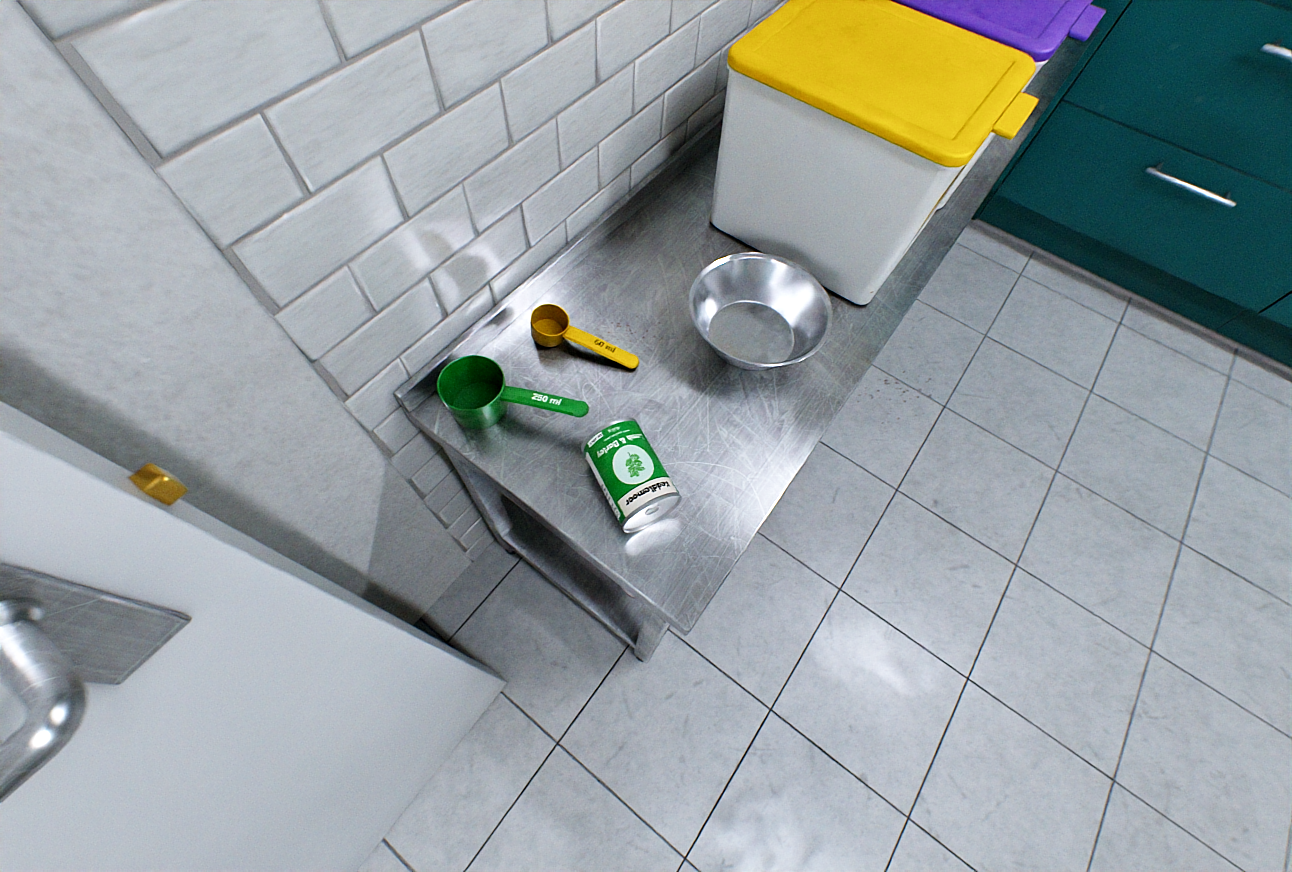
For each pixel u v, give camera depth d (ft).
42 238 1.174
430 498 3.075
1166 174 4.575
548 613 3.986
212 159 1.329
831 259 2.672
